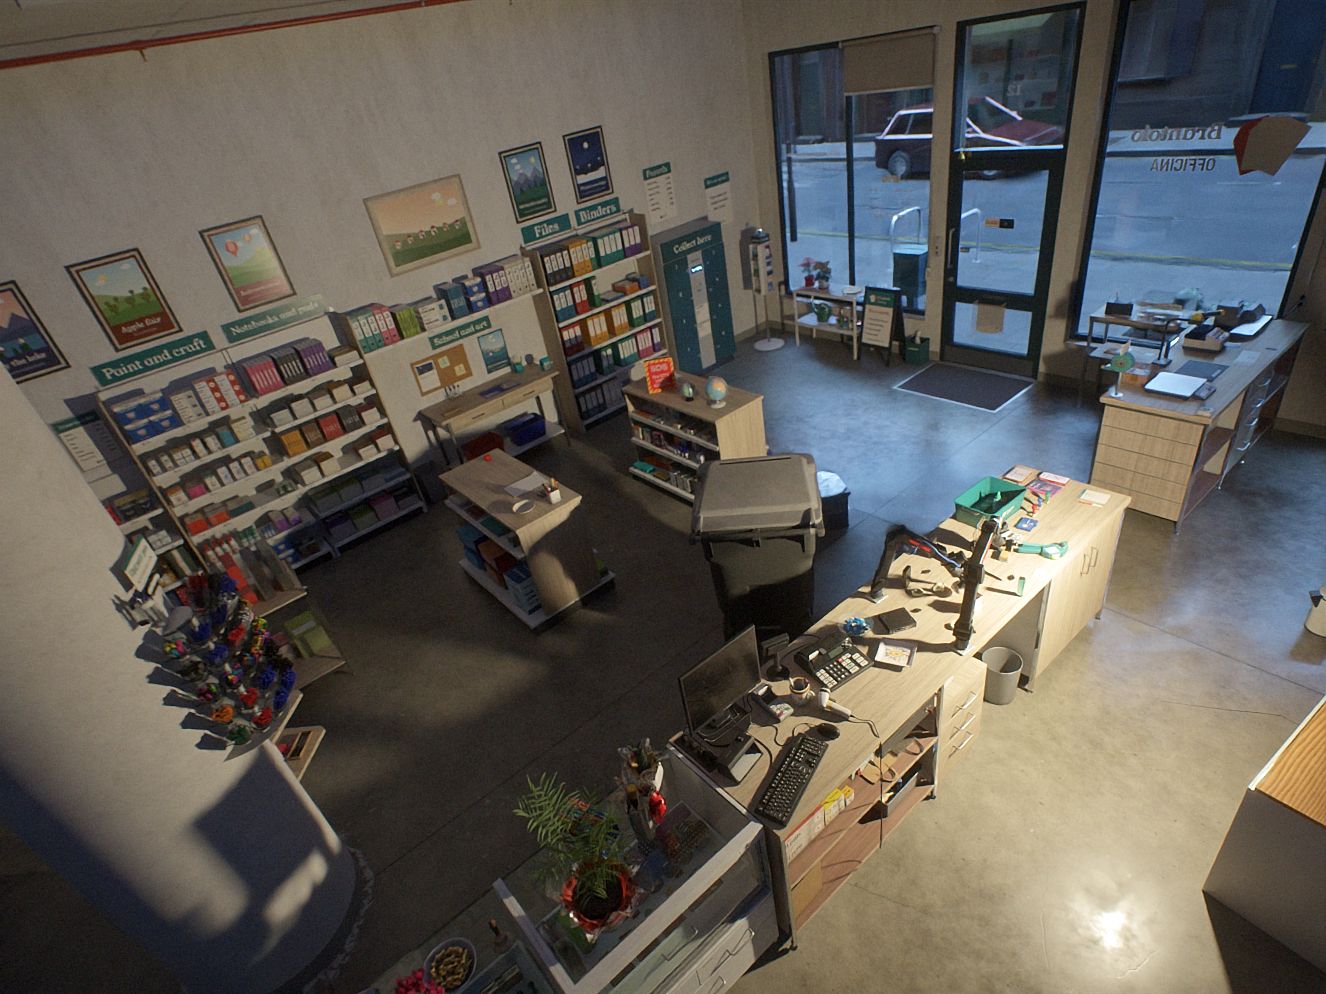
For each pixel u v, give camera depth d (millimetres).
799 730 3243
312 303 6470
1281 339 5464
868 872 3616
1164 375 5220
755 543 4506
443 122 6654
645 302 8345
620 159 7918
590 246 7646
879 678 3412
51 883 4412
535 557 5270
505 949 2646
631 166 8032
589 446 8107
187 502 6056
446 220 6963
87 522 2600
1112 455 5368
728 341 9238
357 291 6686
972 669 3717
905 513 6051
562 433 8513
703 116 8400
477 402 7349
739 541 4510
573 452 8051
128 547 2834
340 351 6560
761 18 8089
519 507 5295
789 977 3282
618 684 4984
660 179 8316
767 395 8414
